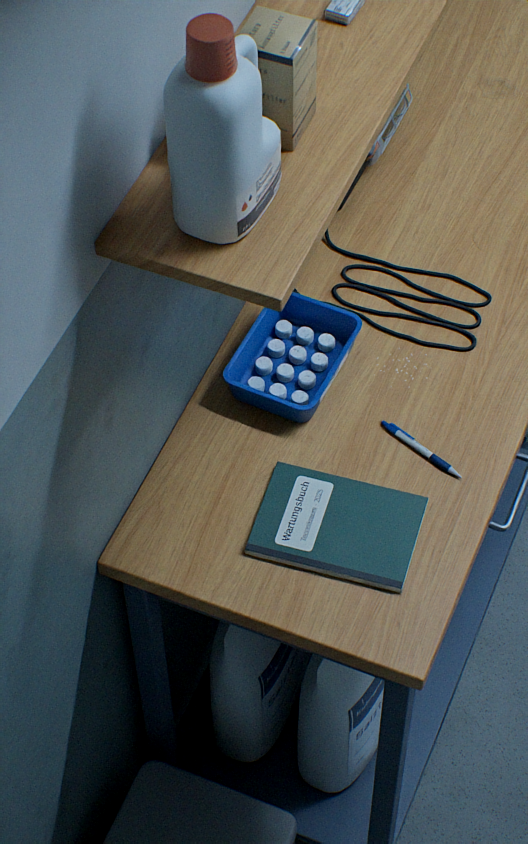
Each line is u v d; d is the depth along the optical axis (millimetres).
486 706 2847
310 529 2044
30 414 1671
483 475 2106
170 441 2146
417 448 2125
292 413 2141
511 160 2472
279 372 2192
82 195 1619
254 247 1678
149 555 2035
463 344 2245
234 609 1985
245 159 1595
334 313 2225
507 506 2894
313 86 1764
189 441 2146
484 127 2519
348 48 1874
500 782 2758
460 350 2234
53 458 1774
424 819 2718
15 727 1936
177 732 2626
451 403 2180
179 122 1557
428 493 2089
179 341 2069
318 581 2009
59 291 1641
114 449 1960
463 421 2161
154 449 2113
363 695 2344
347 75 1845
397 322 2271
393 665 1934
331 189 1730
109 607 2144
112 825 2327
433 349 2240
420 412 2172
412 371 2216
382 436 2147
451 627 2742
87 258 1685
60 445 1782
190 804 2344
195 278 1662
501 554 2831
